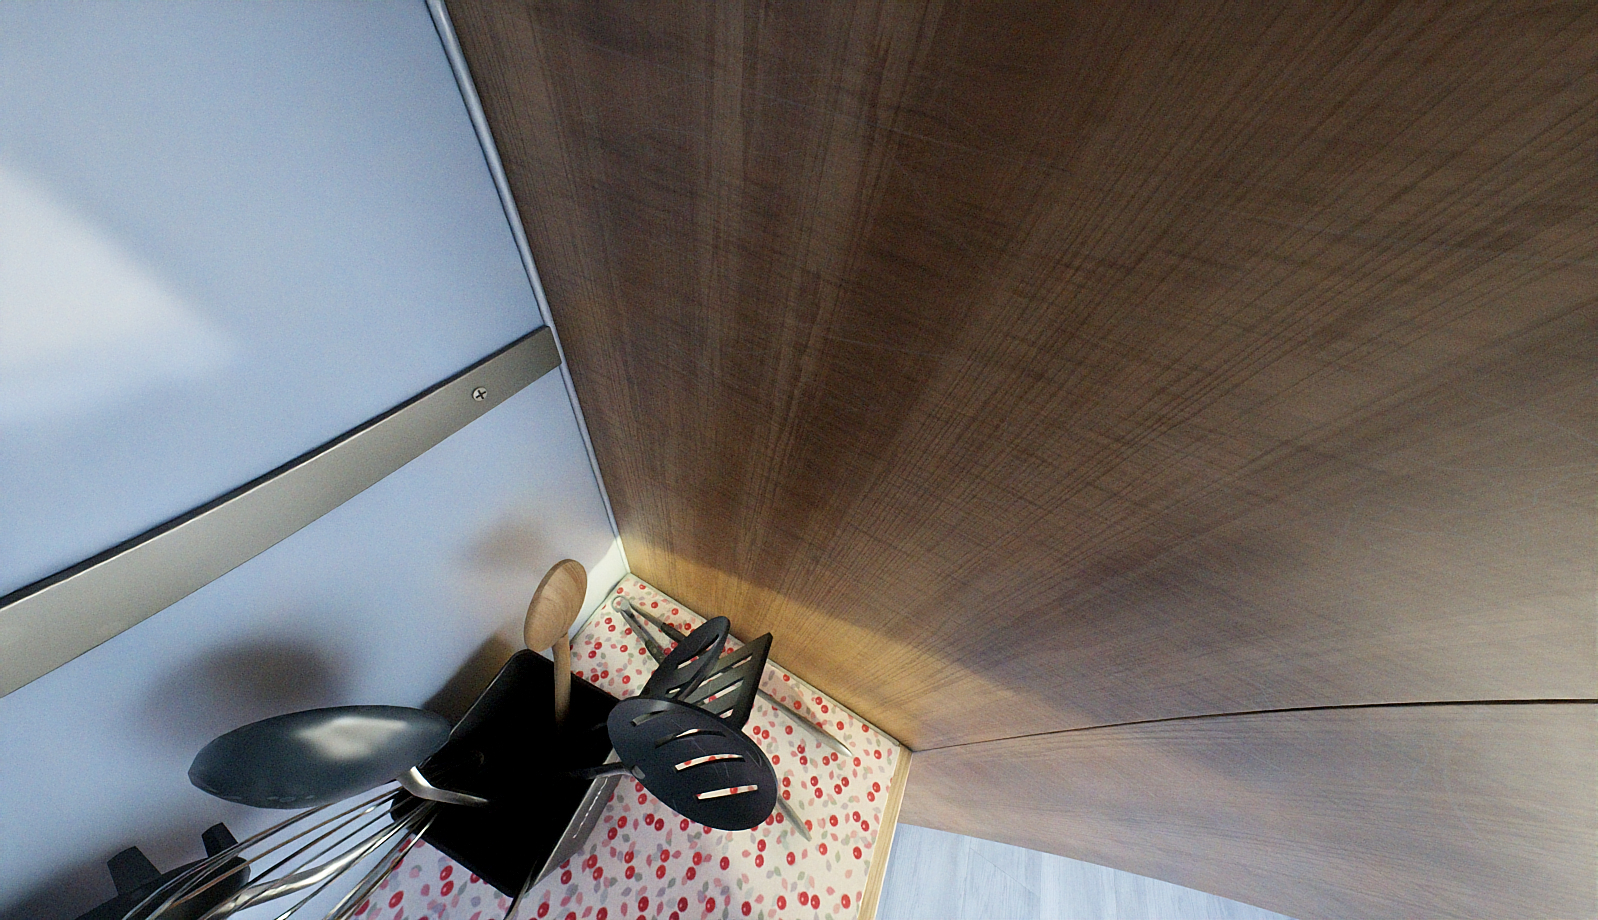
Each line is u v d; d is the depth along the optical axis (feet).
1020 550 0.640
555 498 1.116
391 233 0.558
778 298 0.546
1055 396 0.463
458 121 0.568
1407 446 0.369
